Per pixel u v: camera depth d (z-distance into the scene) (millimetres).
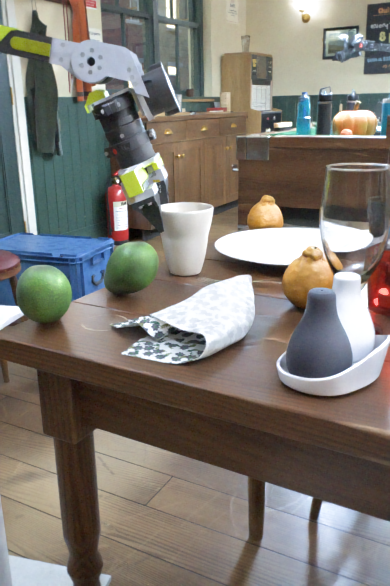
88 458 748
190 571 1302
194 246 884
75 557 789
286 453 583
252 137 2996
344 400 523
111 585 1268
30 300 661
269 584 1262
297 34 5937
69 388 696
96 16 4086
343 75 5828
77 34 3844
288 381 539
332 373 523
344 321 568
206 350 593
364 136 2777
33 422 1931
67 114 3953
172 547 1373
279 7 5951
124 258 771
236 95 5760
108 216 4283
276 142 2942
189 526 1440
